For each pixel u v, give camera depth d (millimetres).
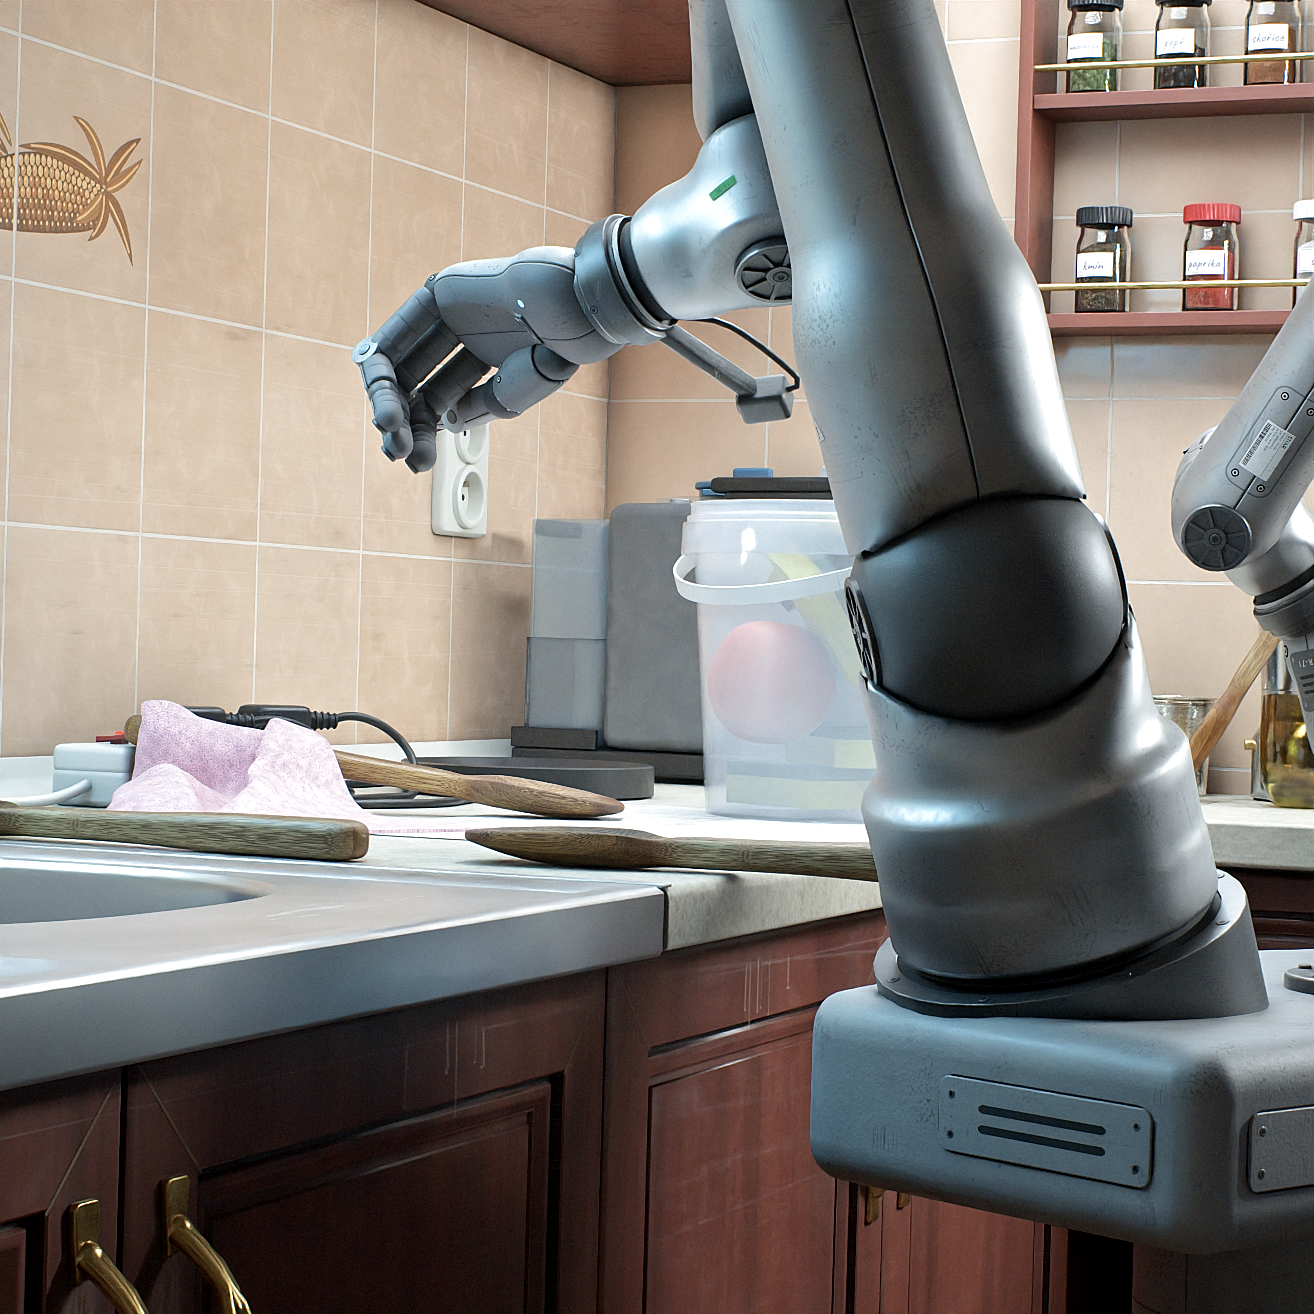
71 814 1573
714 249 1485
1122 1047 1191
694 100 1524
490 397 1623
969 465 1228
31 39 1958
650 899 1396
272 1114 1147
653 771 2215
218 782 1889
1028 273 1253
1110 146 2605
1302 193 2542
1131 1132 1176
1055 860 1236
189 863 1492
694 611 2442
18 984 954
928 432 1227
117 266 2054
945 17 2662
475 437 2528
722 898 1476
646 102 2771
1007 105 2640
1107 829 1237
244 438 2209
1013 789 1240
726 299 1511
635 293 1529
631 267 1520
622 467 2777
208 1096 1105
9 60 1937
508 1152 1346
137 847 1566
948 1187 1253
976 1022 1250
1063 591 1232
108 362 2048
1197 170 2576
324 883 1423
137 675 2090
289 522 2271
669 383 2760
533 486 2647
